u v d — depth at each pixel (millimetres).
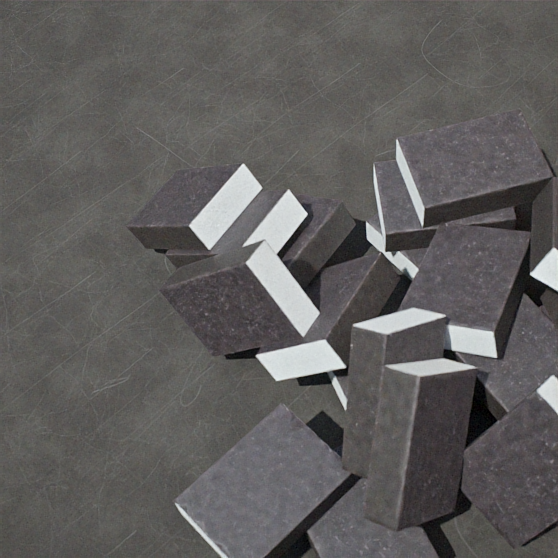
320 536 636
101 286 800
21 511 704
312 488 626
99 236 827
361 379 604
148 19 961
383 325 605
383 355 590
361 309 674
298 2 954
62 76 931
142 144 877
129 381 752
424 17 927
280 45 925
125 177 859
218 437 720
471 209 716
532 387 648
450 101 869
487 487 629
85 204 847
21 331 785
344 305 667
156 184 851
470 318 642
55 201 852
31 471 720
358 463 615
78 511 700
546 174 706
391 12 934
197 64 923
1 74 940
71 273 810
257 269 649
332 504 643
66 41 956
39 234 835
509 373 655
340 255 794
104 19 967
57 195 855
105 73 928
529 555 654
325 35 927
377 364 594
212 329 712
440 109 865
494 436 614
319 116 874
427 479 602
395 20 928
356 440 613
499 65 886
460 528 668
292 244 730
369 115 869
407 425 579
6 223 844
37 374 763
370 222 762
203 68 919
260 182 841
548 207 677
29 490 712
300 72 905
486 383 653
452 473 625
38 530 696
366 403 604
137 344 768
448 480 623
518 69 881
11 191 862
